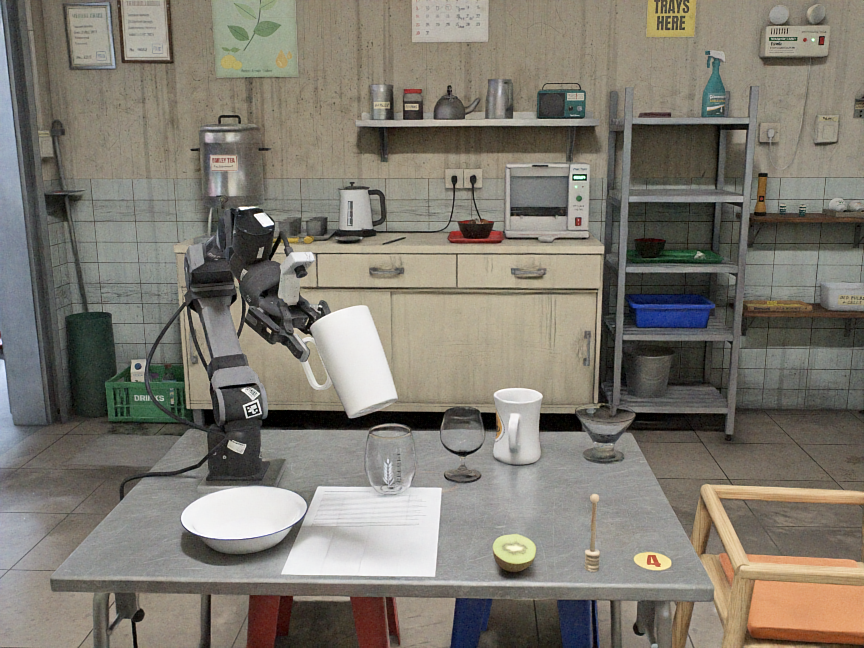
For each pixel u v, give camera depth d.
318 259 3.598
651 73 3.827
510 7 3.796
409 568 1.185
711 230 3.966
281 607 2.262
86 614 2.396
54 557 2.719
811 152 3.868
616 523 1.320
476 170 3.925
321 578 1.161
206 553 1.231
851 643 1.312
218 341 1.518
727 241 3.973
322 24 3.852
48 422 3.964
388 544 1.254
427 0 3.803
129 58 3.920
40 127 3.861
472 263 3.569
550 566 1.190
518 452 1.544
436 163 3.962
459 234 3.880
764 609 1.386
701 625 2.329
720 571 1.536
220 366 1.482
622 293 3.593
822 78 3.796
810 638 1.318
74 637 2.287
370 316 1.164
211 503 1.316
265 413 1.460
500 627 2.324
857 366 4.071
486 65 3.855
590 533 1.288
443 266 3.578
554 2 3.782
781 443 3.681
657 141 3.891
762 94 3.823
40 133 3.825
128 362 4.250
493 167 3.953
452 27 3.823
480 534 1.286
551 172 3.703
